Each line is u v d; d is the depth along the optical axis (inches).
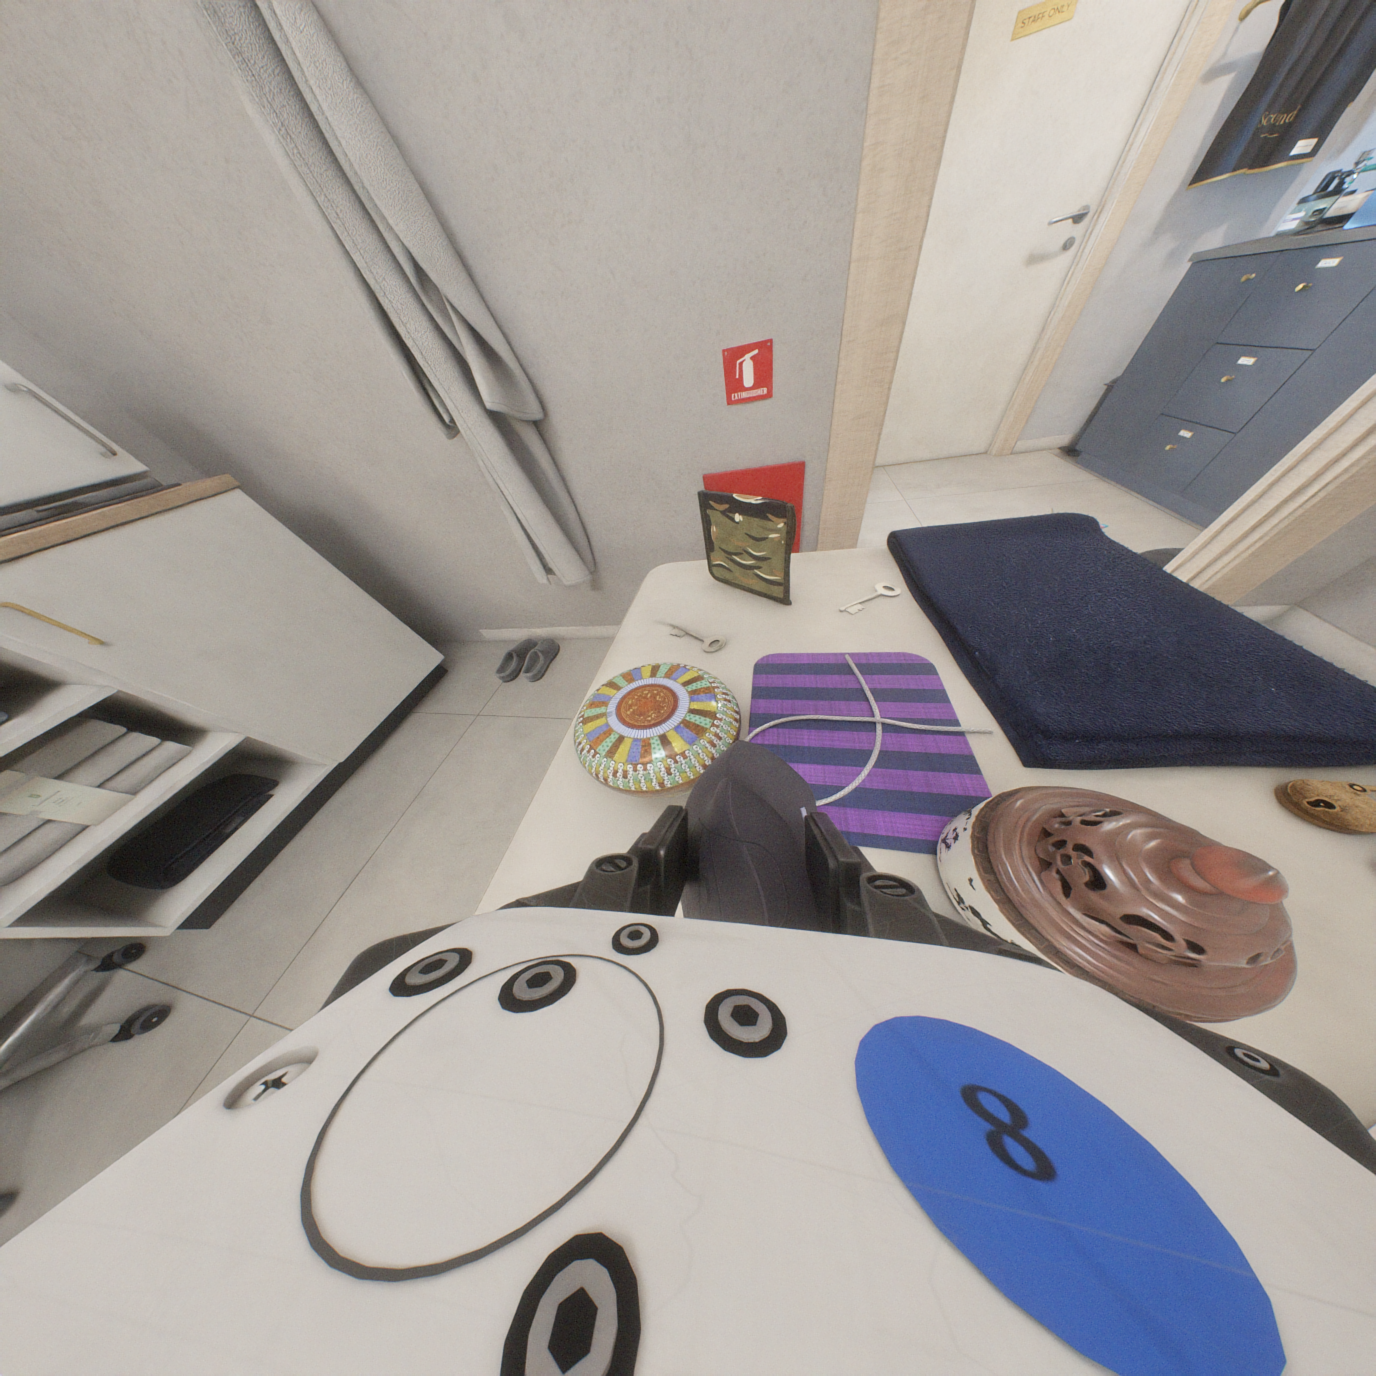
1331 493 28.63
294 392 34.31
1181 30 46.30
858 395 27.87
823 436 30.92
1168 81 48.22
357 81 18.62
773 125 19.25
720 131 19.62
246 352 32.06
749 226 22.16
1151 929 5.20
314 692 40.70
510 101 19.80
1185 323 54.37
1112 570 15.18
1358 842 8.21
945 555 18.12
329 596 41.97
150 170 23.86
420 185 22.72
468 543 46.88
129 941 35.61
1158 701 10.64
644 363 28.55
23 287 30.43
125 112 22.03
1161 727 10.04
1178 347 55.29
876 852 9.72
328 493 43.53
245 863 37.37
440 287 23.03
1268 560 33.57
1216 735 9.72
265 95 17.61
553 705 49.78
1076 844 6.06
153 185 24.41
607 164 21.04
